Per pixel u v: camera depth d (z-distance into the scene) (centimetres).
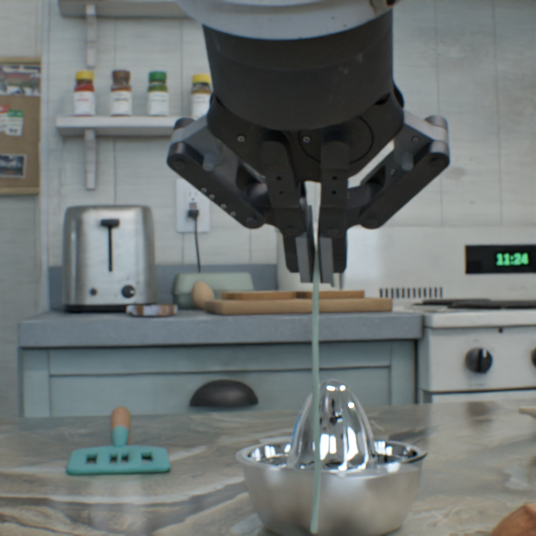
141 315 151.3
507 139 211.7
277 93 35.2
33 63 311.6
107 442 98.5
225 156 43.8
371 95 36.5
